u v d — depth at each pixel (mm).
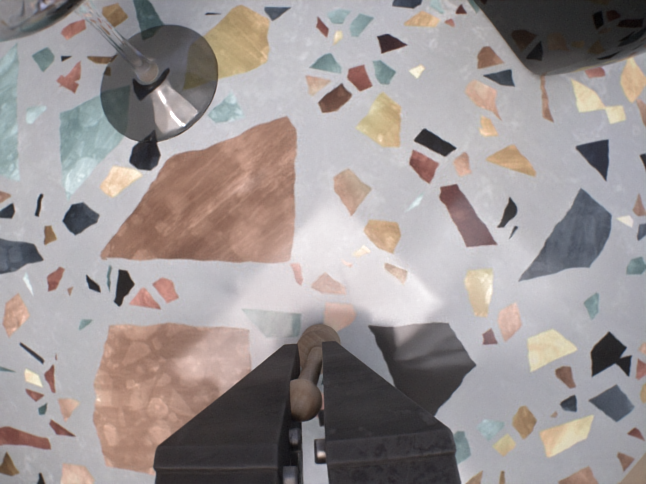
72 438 237
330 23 242
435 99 238
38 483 236
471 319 233
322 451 100
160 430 235
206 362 236
